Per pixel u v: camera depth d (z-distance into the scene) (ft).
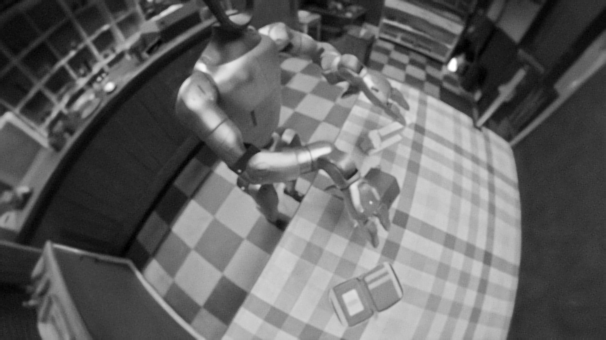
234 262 3.750
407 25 7.580
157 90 3.070
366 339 1.111
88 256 2.147
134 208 3.536
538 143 1.417
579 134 0.742
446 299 1.193
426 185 1.751
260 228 4.130
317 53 1.675
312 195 1.733
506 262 1.245
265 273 1.407
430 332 1.065
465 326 1.021
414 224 1.566
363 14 7.947
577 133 0.769
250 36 1.111
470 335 0.961
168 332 2.226
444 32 6.683
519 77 1.241
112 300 1.843
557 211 0.915
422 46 7.657
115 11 3.838
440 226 1.536
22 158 1.191
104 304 1.615
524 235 1.312
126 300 2.140
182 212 4.279
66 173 1.756
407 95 2.429
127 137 2.854
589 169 0.601
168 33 2.785
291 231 1.579
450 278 1.284
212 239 3.983
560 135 1.026
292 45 1.482
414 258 1.416
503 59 4.358
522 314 0.823
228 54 1.012
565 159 0.924
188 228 4.087
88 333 0.920
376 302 1.250
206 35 3.376
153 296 2.927
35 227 1.235
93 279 1.832
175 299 3.230
